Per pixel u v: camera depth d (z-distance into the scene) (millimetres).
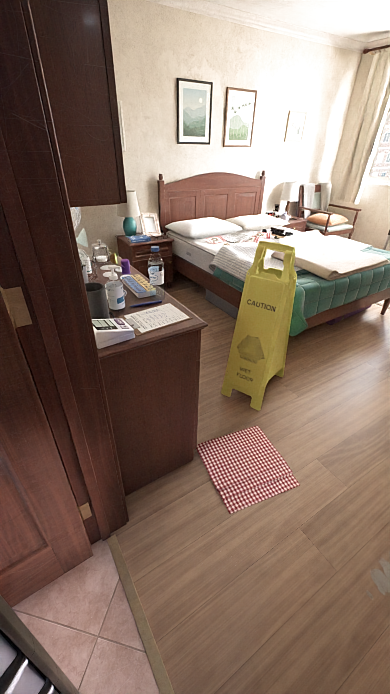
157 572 1183
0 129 513
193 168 3338
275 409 1914
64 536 1061
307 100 3691
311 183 4230
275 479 1509
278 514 1375
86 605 1099
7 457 783
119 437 1214
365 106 3720
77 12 605
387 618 1090
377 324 2855
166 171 3200
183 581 1161
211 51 2903
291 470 1551
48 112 547
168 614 1082
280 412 1894
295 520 1355
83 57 639
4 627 468
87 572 1180
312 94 3689
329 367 2289
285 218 3884
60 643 1018
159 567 1197
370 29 3261
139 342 1028
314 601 1122
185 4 2620
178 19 2657
